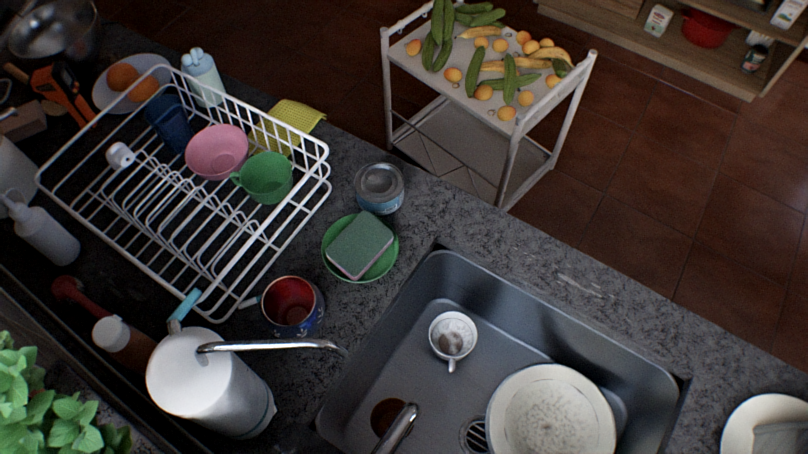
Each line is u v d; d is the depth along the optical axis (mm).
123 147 812
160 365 510
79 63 1037
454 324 968
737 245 1800
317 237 865
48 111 1030
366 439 892
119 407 650
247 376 600
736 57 2149
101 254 865
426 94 2200
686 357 741
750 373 724
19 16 1156
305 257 848
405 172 922
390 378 943
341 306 805
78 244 868
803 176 1941
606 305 788
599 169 1983
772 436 638
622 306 786
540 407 898
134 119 1016
